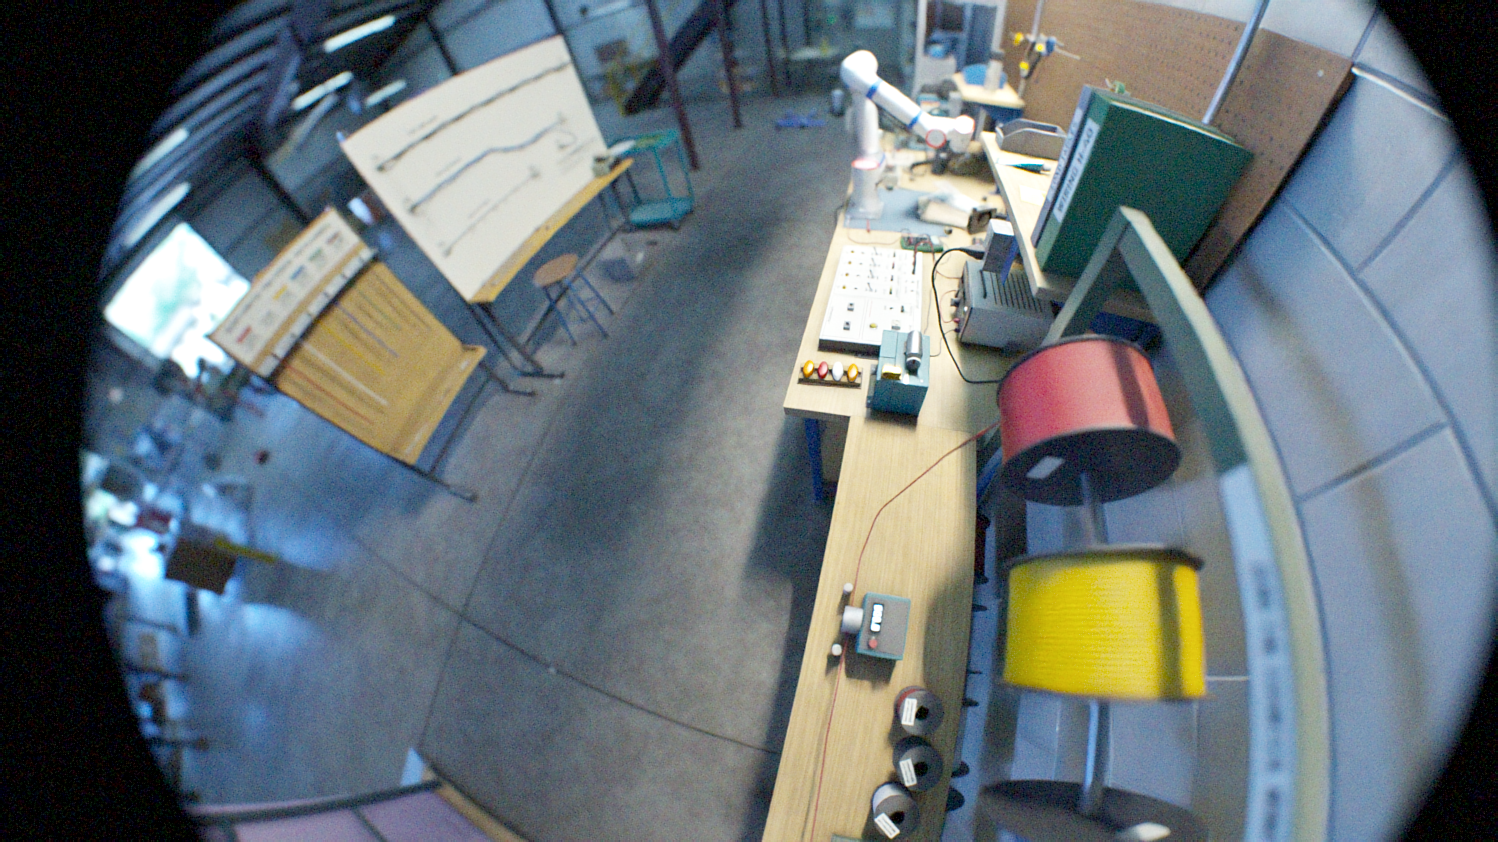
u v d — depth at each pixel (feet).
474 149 4.783
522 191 6.127
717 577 5.504
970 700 3.064
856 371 3.365
